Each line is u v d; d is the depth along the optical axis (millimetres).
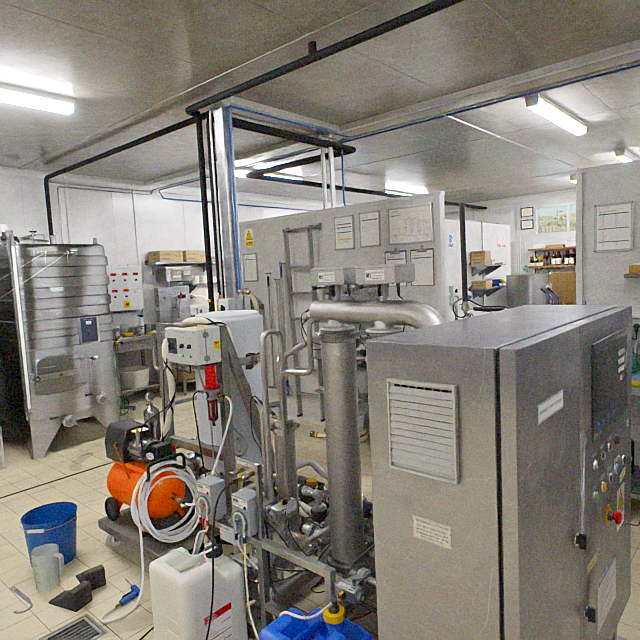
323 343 2272
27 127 4576
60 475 4404
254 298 5793
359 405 5113
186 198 7951
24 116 4277
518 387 961
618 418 1580
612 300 3552
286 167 5973
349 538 2317
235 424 3164
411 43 3245
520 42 3312
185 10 2713
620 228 3469
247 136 5217
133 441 3023
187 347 2824
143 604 2593
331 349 2245
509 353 956
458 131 5430
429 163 7034
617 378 1531
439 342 1073
